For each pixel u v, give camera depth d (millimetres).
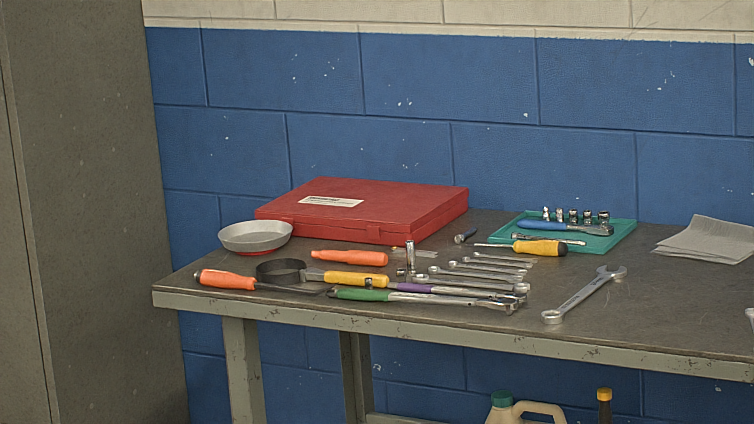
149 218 3849
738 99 3149
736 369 2610
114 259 3746
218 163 3795
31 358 3610
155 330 3902
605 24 3236
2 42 3388
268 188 3747
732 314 2773
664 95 3219
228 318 3181
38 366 3606
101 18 3641
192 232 3891
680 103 3208
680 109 3212
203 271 3110
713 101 3174
